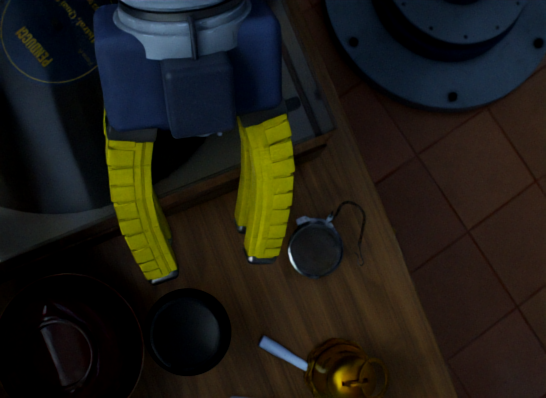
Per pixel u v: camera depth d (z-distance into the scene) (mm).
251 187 387
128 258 589
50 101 501
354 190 607
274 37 314
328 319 595
